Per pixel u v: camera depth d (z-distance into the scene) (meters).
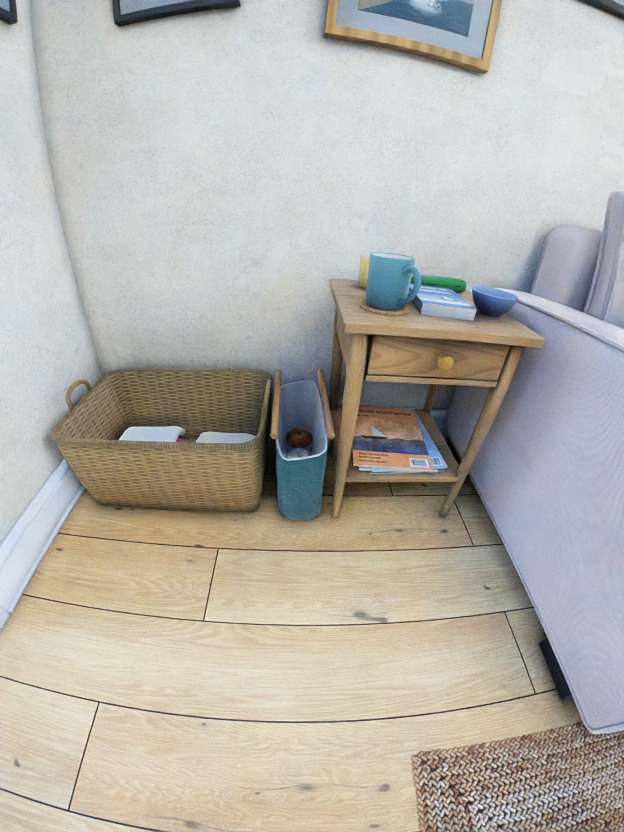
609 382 0.453
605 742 0.403
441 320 0.570
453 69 0.556
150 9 0.450
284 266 0.850
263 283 0.877
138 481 0.772
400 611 0.668
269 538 0.819
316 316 0.938
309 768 0.422
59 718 0.430
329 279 0.874
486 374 0.611
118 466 0.735
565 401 0.556
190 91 0.584
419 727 0.475
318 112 0.627
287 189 0.733
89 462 0.726
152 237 0.787
